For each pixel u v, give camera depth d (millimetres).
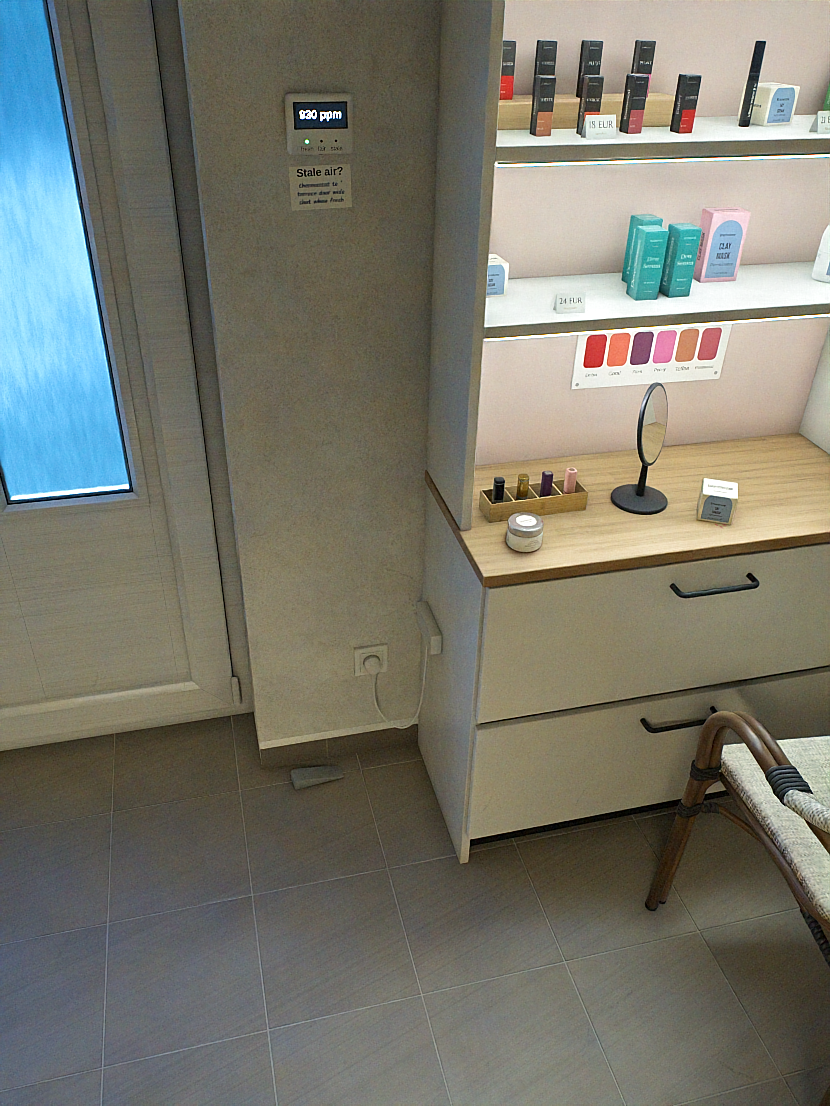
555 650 1671
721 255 1641
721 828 2083
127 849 2010
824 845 1286
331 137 1454
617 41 1484
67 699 2205
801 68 1582
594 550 1606
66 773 2196
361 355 1698
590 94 1350
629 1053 1647
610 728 1831
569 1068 1623
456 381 1566
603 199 1625
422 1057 1635
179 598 2127
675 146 1358
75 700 2209
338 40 1404
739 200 1689
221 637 2200
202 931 1842
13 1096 1569
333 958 1796
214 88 1399
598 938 1842
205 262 1730
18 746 2260
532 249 1644
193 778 2188
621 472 1857
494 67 1236
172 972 1766
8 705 2182
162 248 1677
